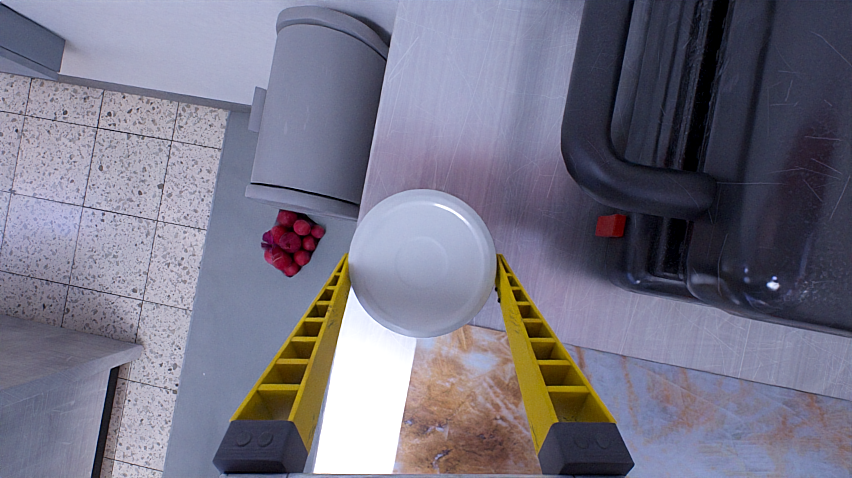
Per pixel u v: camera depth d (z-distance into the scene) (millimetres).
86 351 1057
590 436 105
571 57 244
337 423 254
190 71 910
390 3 504
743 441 233
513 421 243
